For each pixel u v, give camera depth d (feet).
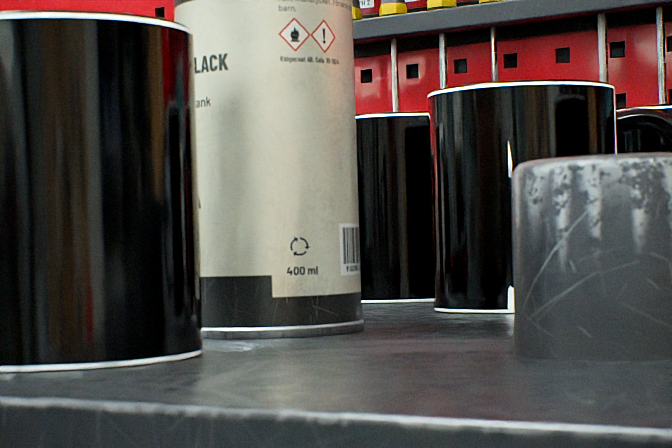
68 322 1.209
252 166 1.544
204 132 1.568
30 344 1.205
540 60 3.458
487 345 1.350
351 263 1.602
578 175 1.152
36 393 1.030
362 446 0.848
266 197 1.543
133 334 1.235
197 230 1.331
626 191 1.135
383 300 2.291
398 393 0.956
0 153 1.208
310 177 1.557
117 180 1.229
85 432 0.971
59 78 1.211
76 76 1.215
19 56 1.208
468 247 1.909
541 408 0.849
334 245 1.575
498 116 1.883
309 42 1.560
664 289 1.131
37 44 1.208
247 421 0.895
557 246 1.165
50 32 1.210
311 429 0.869
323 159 1.567
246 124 1.546
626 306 1.134
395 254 2.286
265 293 1.542
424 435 0.825
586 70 3.393
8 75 1.208
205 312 1.570
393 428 0.837
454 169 1.925
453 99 1.925
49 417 0.990
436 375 1.072
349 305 1.594
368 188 2.300
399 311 2.030
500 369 1.104
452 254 1.932
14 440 1.009
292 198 1.548
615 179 1.138
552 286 1.169
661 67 3.187
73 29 1.215
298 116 1.552
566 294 1.159
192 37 1.338
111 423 0.958
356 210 1.624
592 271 1.145
